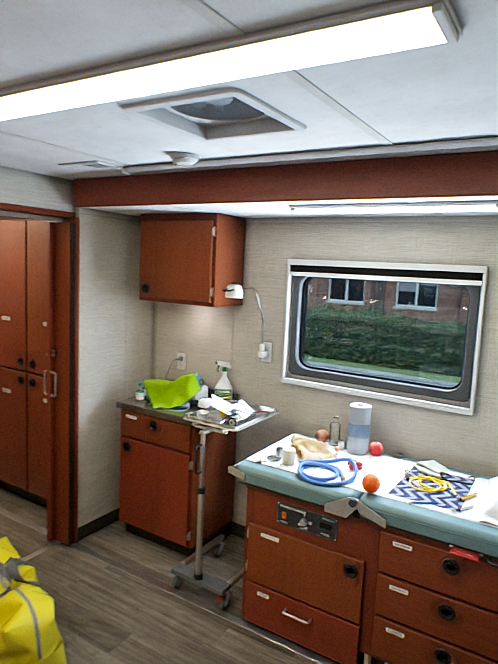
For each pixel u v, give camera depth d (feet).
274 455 8.655
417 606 6.935
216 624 8.407
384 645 7.225
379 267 8.967
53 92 4.375
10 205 8.799
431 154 6.353
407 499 7.206
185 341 11.517
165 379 11.303
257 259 10.391
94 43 3.541
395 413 9.168
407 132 5.412
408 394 9.021
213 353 11.141
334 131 5.505
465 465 8.619
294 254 9.955
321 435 9.240
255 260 10.417
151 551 10.437
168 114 5.409
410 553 6.929
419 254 8.740
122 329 11.158
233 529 11.223
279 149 6.462
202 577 8.946
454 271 8.338
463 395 8.521
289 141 6.030
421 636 6.939
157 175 8.621
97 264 10.398
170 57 3.620
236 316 10.759
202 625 8.368
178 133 5.897
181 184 8.376
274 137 5.877
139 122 5.506
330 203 7.562
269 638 8.138
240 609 8.801
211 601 8.975
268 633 8.248
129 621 8.383
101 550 10.390
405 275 8.768
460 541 6.515
